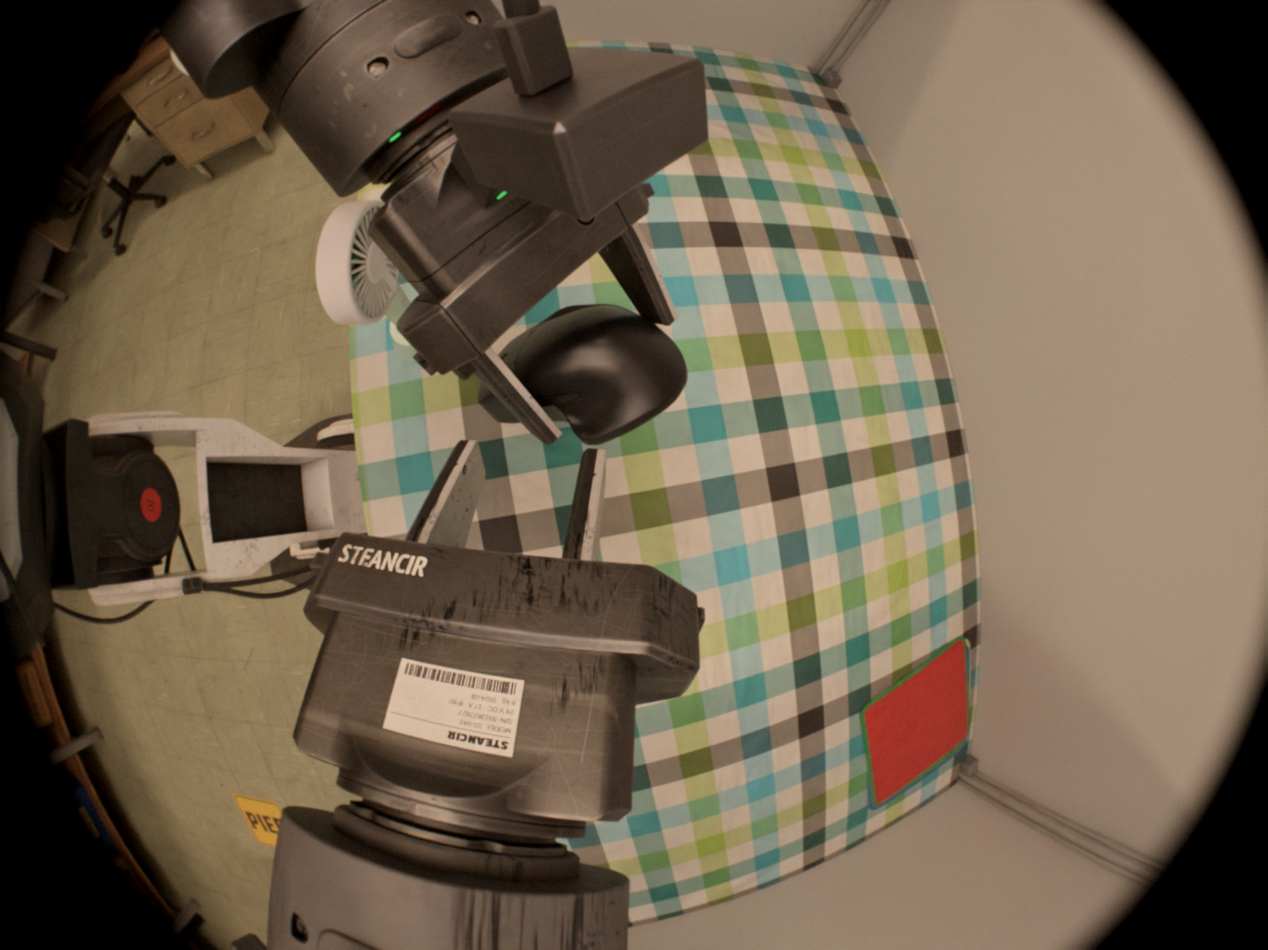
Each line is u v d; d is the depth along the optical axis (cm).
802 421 52.0
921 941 26.3
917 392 56.1
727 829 47.1
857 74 53.1
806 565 51.0
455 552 10.9
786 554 50.5
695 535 48.6
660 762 46.2
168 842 66.6
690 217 51.1
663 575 11.4
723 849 46.8
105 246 78.9
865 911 36.1
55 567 11.1
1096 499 35.3
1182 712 17.6
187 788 78.3
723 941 37.9
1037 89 24.8
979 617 56.9
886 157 56.5
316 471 43.2
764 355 51.6
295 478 42.8
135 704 76.6
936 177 48.5
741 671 48.7
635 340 19.4
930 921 29.0
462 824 6.1
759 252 52.6
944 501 56.0
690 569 48.3
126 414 21.2
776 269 52.8
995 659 53.1
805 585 50.8
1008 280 43.0
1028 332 42.2
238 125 77.7
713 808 47.0
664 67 6.3
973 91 34.3
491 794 6.8
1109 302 28.7
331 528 42.7
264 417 100.6
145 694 79.3
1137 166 17.4
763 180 53.8
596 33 49.3
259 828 85.2
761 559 49.9
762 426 50.9
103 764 61.3
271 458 36.4
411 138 10.0
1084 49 14.4
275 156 101.7
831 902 40.3
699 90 7.0
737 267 51.8
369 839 5.5
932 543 55.2
